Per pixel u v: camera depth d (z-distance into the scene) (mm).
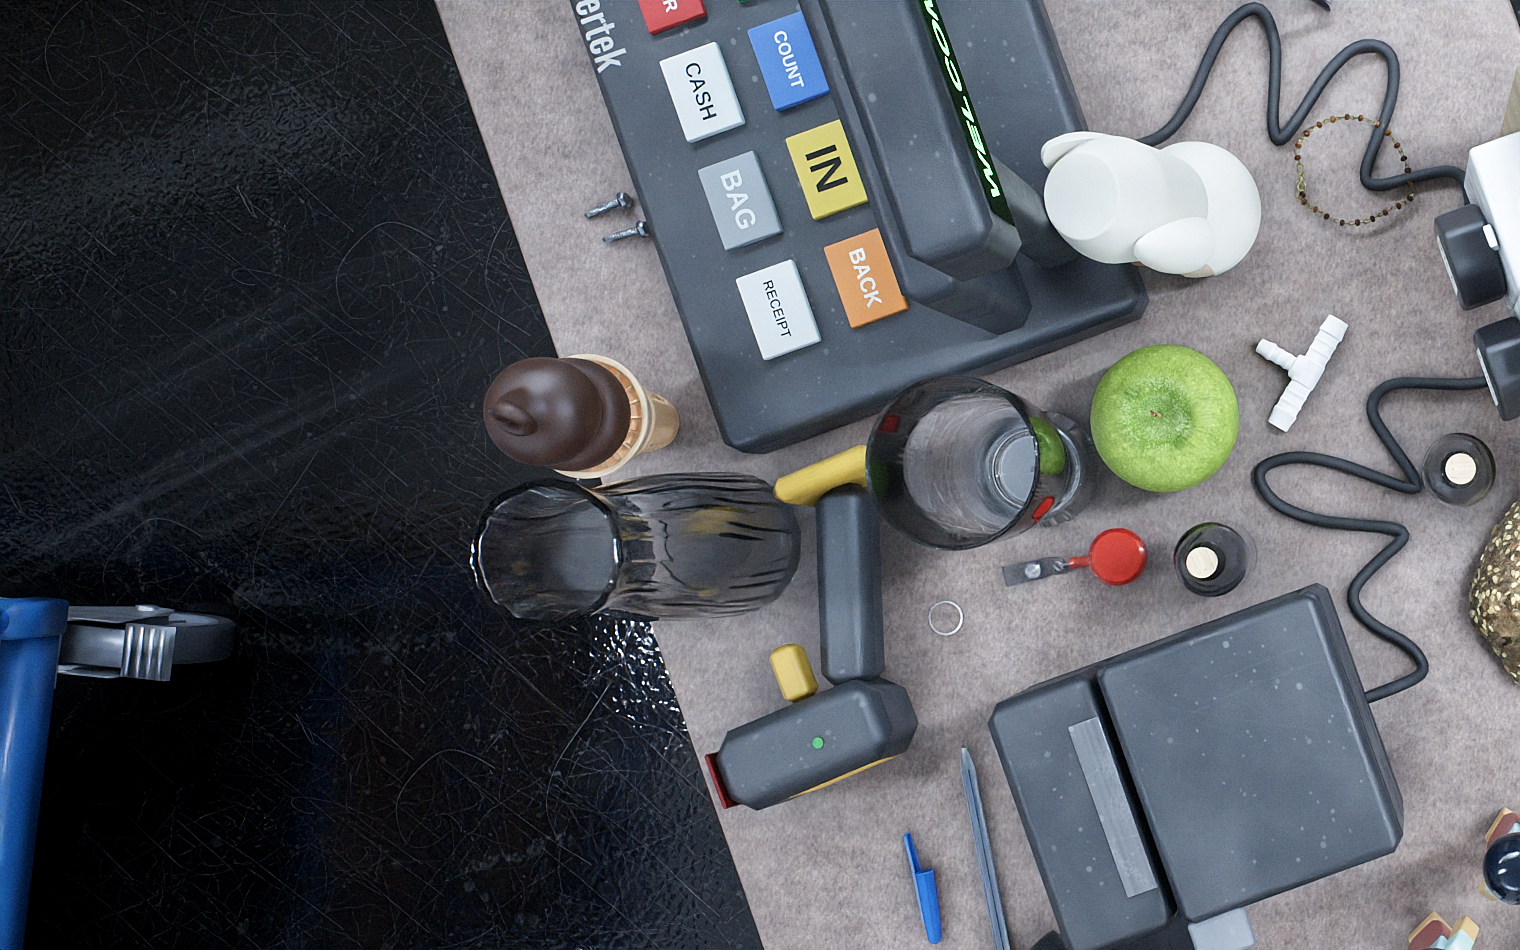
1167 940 926
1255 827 813
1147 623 930
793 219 884
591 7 886
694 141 885
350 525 1851
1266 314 933
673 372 933
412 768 1846
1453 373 933
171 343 1855
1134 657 819
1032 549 931
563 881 1844
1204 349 933
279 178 1858
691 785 1846
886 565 931
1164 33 936
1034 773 824
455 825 1845
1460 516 931
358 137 1859
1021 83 886
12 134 1859
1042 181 885
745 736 868
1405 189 935
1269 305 933
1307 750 813
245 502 1851
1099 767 823
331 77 1860
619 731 1847
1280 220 934
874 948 927
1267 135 935
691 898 1843
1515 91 804
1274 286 934
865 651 887
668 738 1847
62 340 1855
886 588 931
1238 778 813
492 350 1854
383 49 1861
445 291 1856
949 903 927
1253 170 935
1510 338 819
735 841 928
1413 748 929
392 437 1853
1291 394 919
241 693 1848
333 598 1849
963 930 927
